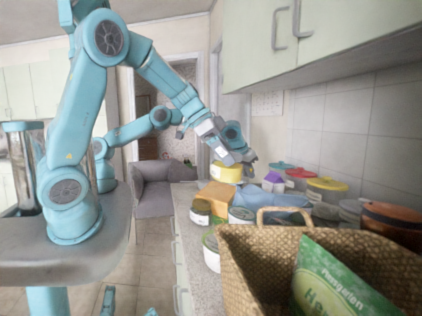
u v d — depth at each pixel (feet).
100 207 1.595
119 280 4.370
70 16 1.532
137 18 6.636
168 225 6.471
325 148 2.168
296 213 1.868
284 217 1.798
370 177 1.715
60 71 5.843
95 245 1.305
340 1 0.992
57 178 1.098
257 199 2.200
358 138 1.804
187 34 6.721
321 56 1.120
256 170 3.793
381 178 1.630
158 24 6.841
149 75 1.289
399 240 1.060
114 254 1.323
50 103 6.997
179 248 2.626
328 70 1.489
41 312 1.970
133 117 7.531
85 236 1.343
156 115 2.267
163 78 1.330
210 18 6.462
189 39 6.735
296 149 2.630
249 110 3.913
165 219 6.866
